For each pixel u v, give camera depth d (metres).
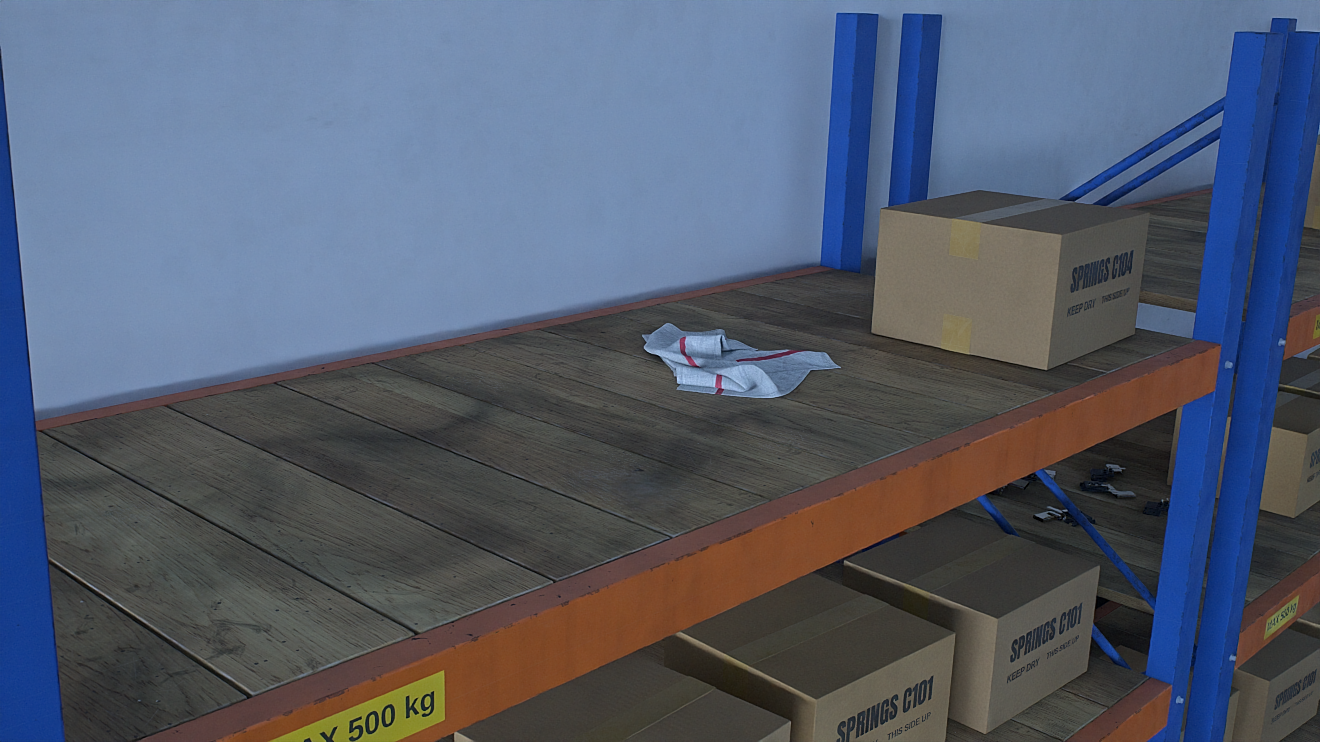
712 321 2.264
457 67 2.087
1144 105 3.784
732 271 2.656
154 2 1.730
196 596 1.214
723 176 2.580
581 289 2.373
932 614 2.242
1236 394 2.452
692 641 2.059
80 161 1.704
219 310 1.883
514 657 1.194
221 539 1.336
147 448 1.582
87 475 1.492
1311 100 2.293
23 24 1.622
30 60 1.636
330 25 1.916
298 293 1.968
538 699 1.867
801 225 2.783
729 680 2.012
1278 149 2.331
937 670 2.090
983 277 2.069
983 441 1.721
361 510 1.421
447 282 2.159
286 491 1.466
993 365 2.055
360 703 1.080
